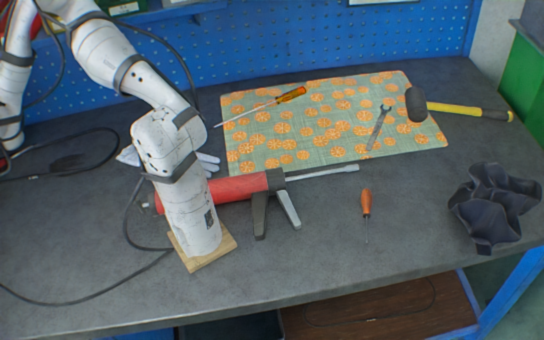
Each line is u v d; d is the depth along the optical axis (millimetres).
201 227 794
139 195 981
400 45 1276
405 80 1247
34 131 1151
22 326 765
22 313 784
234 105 1180
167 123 622
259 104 1179
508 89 1294
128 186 1000
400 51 1294
